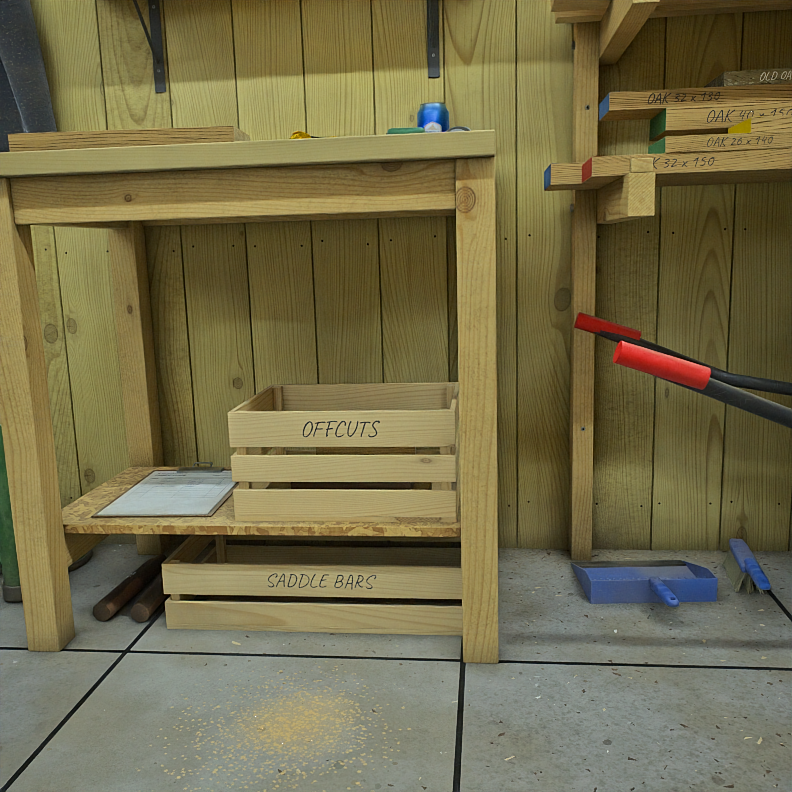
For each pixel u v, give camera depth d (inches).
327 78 68.51
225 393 74.63
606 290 69.24
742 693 49.47
